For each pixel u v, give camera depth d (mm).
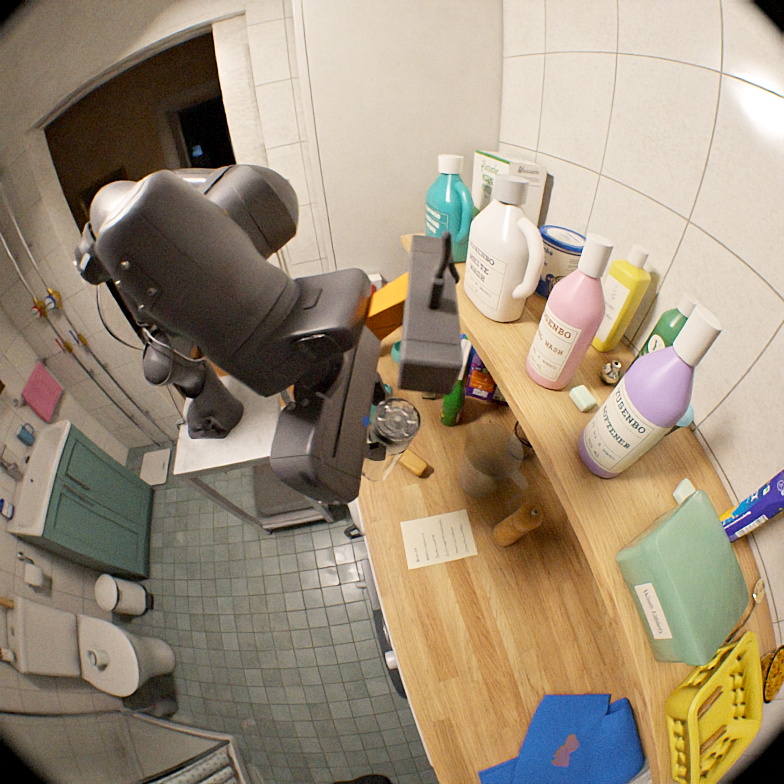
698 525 166
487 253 416
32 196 433
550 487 616
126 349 1167
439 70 435
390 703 814
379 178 634
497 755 230
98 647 487
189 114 3533
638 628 167
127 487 1218
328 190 627
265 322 176
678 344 173
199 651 910
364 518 605
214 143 4194
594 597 430
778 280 122
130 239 111
